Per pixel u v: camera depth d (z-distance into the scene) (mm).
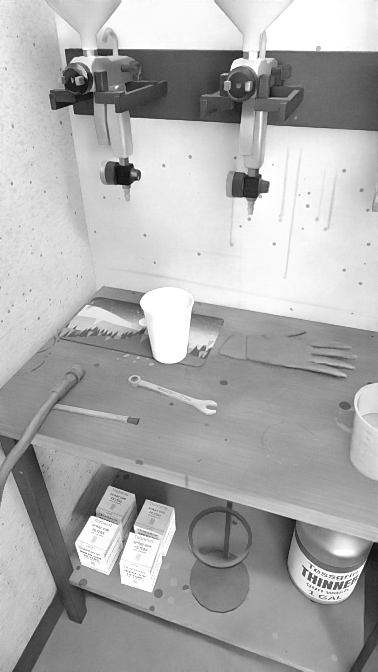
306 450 637
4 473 633
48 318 882
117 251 969
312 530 900
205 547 1101
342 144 711
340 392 733
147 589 1012
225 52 674
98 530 1038
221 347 821
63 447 665
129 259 971
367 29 620
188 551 1093
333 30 633
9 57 663
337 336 859
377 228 766
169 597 1007
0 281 733
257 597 1005
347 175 734
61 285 905
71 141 848
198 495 1219
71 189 876
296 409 702
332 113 674
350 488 585
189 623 964
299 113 688
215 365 792
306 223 801
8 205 718
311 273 852
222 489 596
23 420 689
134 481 1258
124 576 1008
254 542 1110
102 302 961
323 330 875
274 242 841
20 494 846
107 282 1027
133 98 626
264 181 688
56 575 1022
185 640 1131
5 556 891
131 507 1111
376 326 871
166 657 1102
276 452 634
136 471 638
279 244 840
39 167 773
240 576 1035
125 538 1117
